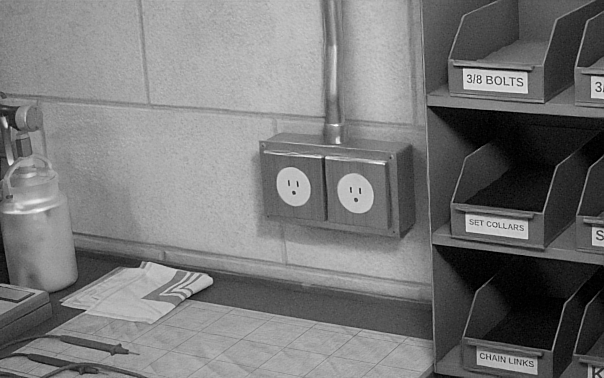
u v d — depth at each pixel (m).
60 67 1.866
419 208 1.624
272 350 1.562
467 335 1.421
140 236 1.876
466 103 1.337
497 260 1.575
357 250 1.689
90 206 1.911
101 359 1.570
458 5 1.410
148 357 1.566
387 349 1.541
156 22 1.754
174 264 1.843
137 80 1.799
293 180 1.636
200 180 1.791
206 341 1.601
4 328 1.634
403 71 1.582
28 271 1.775
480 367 1.412
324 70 1.639
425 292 1.654
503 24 1.441
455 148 1.436
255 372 1.506
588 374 1.346
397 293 1.676
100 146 1.868
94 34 1.816
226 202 1.778
